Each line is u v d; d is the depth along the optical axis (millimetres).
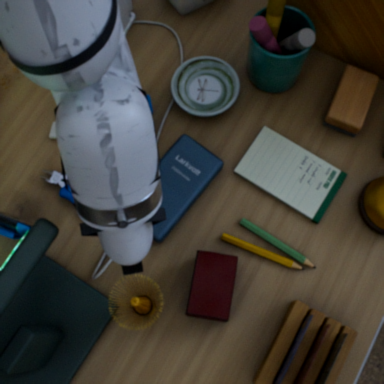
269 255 576
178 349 554
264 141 624
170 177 597
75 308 562
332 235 589
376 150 622
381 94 647
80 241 600
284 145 621
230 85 646
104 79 350
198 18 698
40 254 380
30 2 250
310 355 508
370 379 1220
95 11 269
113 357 554
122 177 345
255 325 559
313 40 540
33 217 612
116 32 293
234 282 525
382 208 556
